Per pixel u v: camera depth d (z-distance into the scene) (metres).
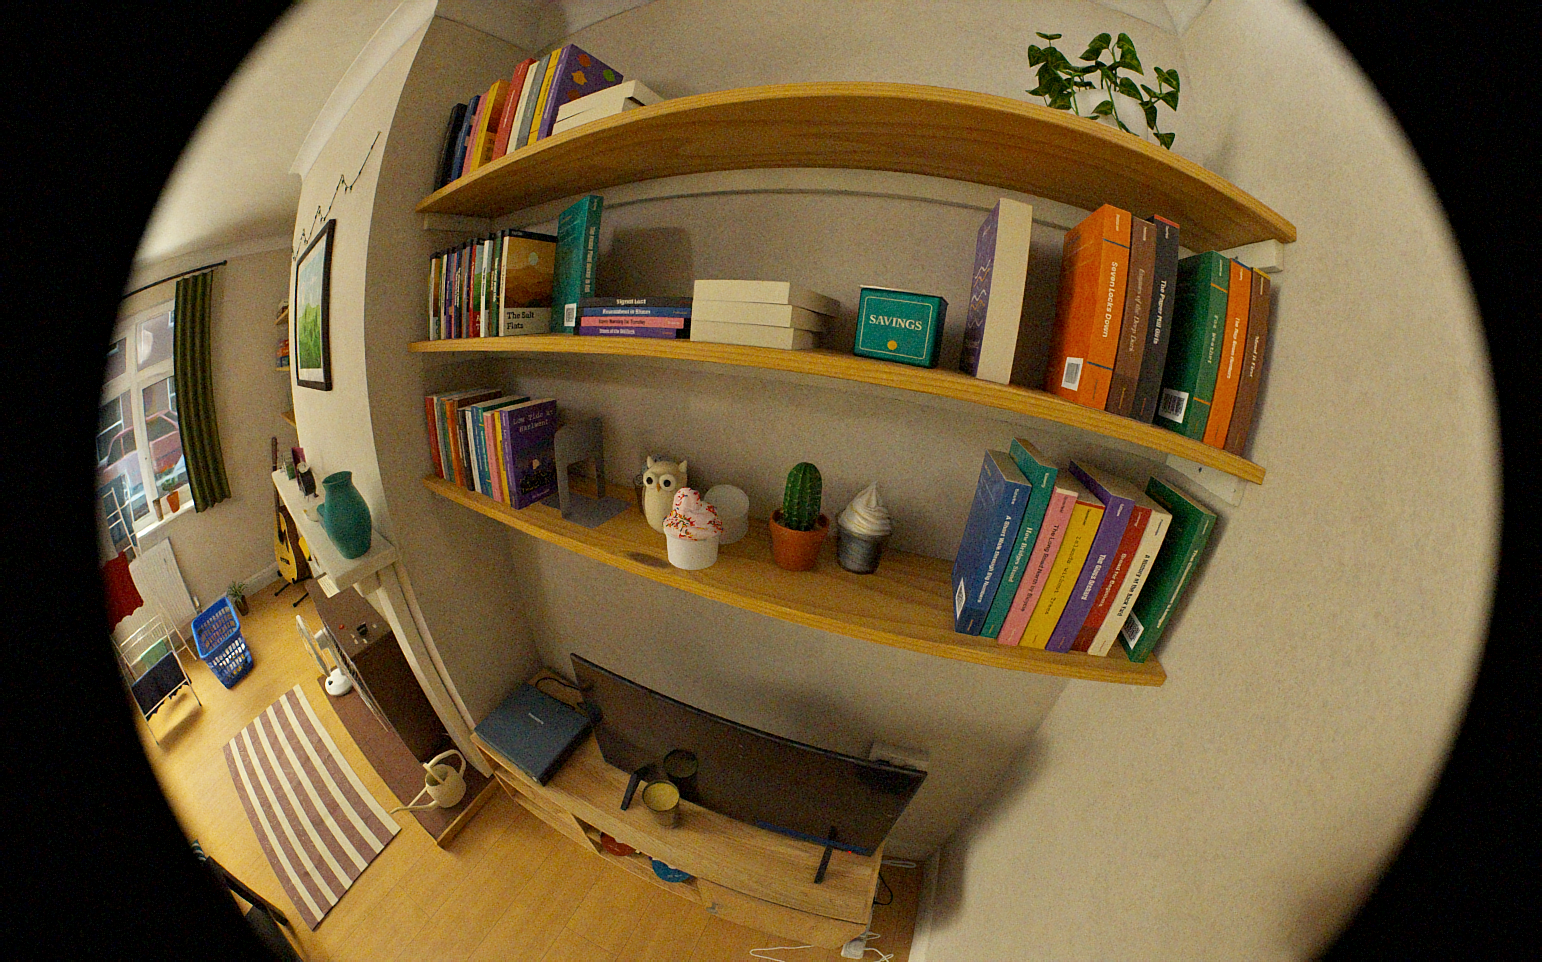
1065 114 0.253
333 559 0.570
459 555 0.879
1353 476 0.151
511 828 0.925
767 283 0.422
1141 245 0.298
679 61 0.508
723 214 0.609
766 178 0.553
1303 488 0.228
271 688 0.770
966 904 0.658
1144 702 0.445
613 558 0.597
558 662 1.194
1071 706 0.666
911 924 0.830
